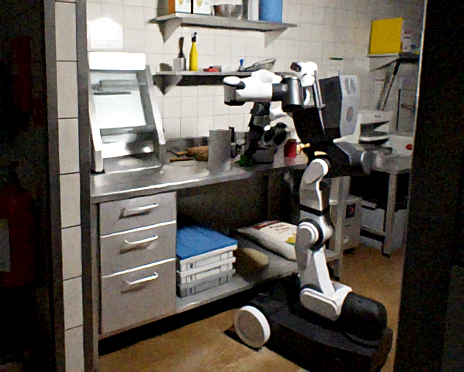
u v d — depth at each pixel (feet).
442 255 1.110
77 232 4.923
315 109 6.392
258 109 7.076
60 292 4.895
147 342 7.194
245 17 10.259
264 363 6.676
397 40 12.096
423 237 1.150
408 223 1.183
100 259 6.202
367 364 6.054
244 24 9.545
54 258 4.807
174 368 6.557
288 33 11.075
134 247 6.449
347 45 12.380
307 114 6.509
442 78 1.082
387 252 10.545
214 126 10.163
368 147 12.396
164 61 9.225
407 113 14.464
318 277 6.862
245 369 6.538
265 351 6.966
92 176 7.068
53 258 4.801
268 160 8.118
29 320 5.640
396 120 14.168
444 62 1.076
